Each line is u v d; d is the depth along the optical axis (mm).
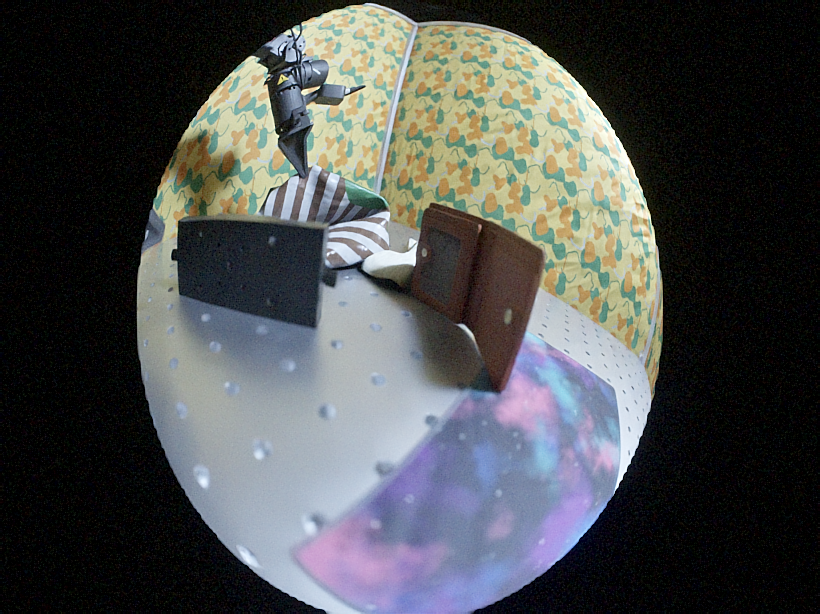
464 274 278
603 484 103
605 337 437
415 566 77
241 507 76
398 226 810
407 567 76
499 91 531
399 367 211
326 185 378
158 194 227
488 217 670
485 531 96
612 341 432
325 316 250
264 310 216
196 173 351
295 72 260
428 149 735
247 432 117
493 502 113
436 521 102
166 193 271
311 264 205
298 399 154
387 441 146
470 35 484
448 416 171
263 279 205
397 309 301
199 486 66
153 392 84
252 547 58
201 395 120
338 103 344
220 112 315
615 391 234
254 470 99
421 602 56
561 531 82
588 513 83
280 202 349
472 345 269
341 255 344
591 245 488
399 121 773
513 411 185
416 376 206
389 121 775
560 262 561
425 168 758
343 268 375
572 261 537
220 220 179
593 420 181
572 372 259
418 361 224
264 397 145
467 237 266
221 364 152
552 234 561
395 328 263
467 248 269
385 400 175
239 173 470
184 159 285
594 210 457
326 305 270
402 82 720
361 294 313
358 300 297
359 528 92
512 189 605
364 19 429
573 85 320
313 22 302
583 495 103
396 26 538
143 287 164
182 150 255
